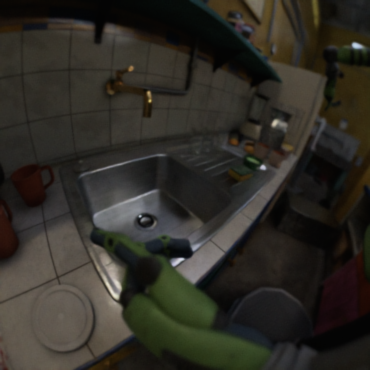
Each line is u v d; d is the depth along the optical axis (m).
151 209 0.621
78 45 0.321
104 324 0.163
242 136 1.043
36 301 0.145
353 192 1.450
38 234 0.248
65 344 0.115
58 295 0.168
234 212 0.419
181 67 0.628
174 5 0.305
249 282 1.075
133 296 0.088
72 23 0.263
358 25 1.216
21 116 0.312
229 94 0.990
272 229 1.624
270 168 0.753
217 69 0.783
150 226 0.548
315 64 2.727
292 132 1.087
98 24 0.312
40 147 0.404
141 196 0.675
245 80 1.032
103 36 0.352
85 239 0.271
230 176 0.602
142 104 0.611
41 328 0.119
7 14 0.119
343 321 0.439
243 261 1.242
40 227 0.263
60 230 0.274
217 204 0.536
